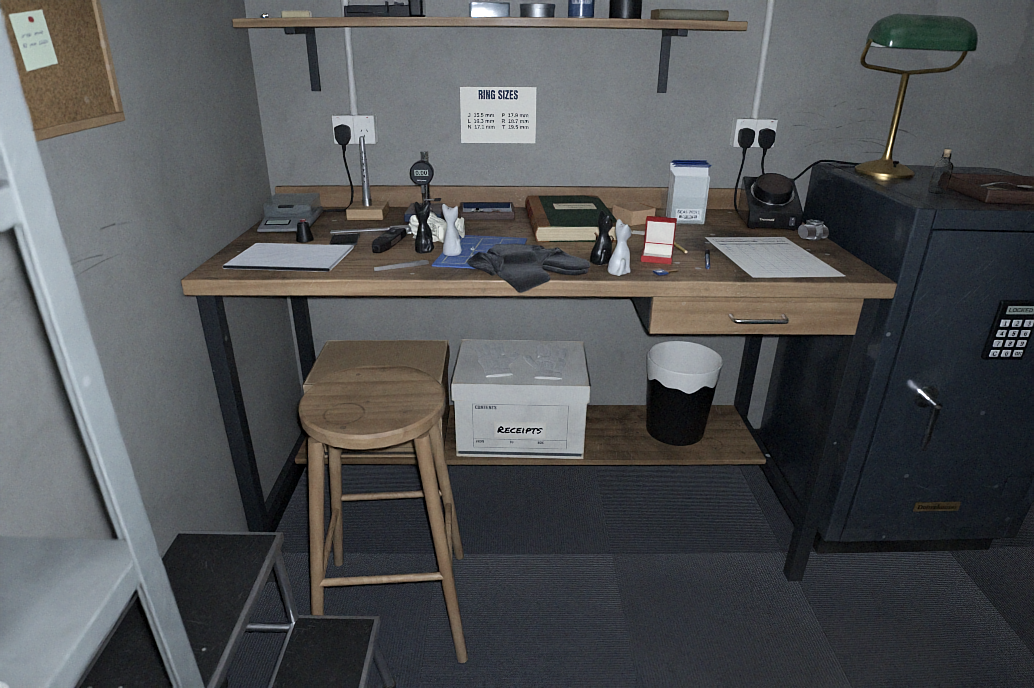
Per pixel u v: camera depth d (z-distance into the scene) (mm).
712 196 1867
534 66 1731
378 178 1860
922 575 1749
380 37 1697
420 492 1676
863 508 1689
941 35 1473
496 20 1499
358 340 2041
